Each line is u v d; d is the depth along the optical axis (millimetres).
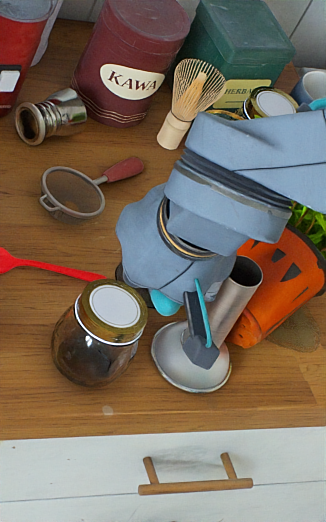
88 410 1257
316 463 1528
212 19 1528
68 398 1257
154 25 1458
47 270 1353
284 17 1745
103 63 1481
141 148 1533
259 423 1367
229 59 1512
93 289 1236
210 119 836
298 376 1392
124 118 1529
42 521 1449
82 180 1460
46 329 1302
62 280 1352
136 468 1410
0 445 1289
